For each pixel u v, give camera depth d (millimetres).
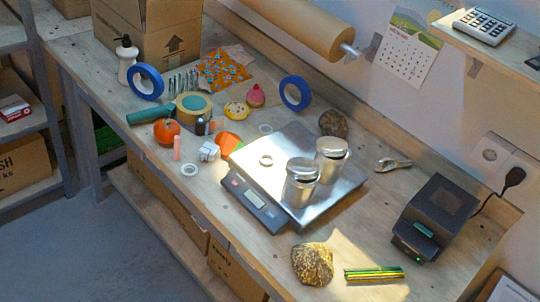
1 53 1474
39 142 1874
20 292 1770
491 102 1162
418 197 1109
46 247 1928
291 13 1303
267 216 1116
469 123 1231
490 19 995
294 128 1345
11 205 1902
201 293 1902
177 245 1826
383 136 1448
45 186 1991
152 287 1882
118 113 1330
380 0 1273
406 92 1337
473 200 1137
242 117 1398
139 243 2023
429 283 1089
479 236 1230
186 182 1184
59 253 1919
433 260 1121
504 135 1173
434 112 1296
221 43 1717
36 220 2014
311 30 1269
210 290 1709
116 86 1419
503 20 1000
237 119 1397
